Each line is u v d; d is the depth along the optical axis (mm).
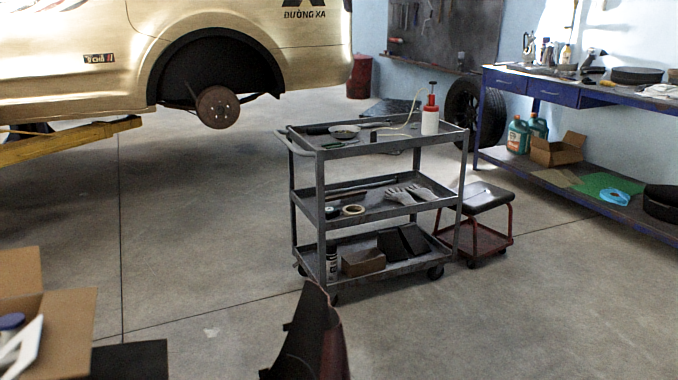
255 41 3100
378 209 2264
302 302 1288
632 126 3351
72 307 1063
